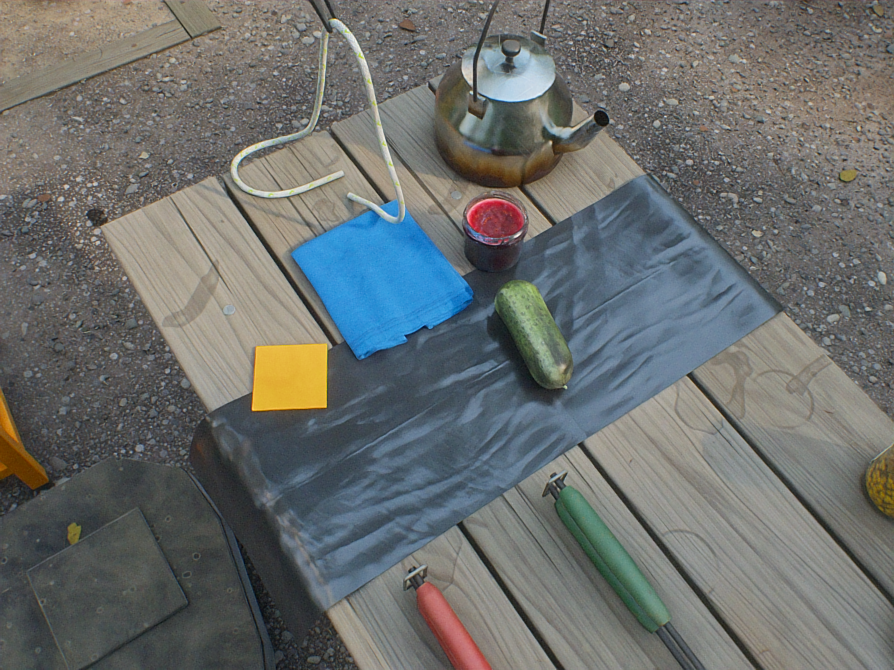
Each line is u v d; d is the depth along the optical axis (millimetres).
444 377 986
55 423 1721
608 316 1041
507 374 991
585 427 965
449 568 877
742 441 969
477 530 899
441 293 1033
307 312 1022
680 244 1099
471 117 1063
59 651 1380
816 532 919
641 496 929
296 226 1085
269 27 2337
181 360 980
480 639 844
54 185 2020
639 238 1105
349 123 1179
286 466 916
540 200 1130
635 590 824
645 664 841
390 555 879
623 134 2208
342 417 954
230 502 934
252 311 1018
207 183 1112
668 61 2360
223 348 991
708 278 1075
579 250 1090
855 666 851
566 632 852
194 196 1100
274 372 973
